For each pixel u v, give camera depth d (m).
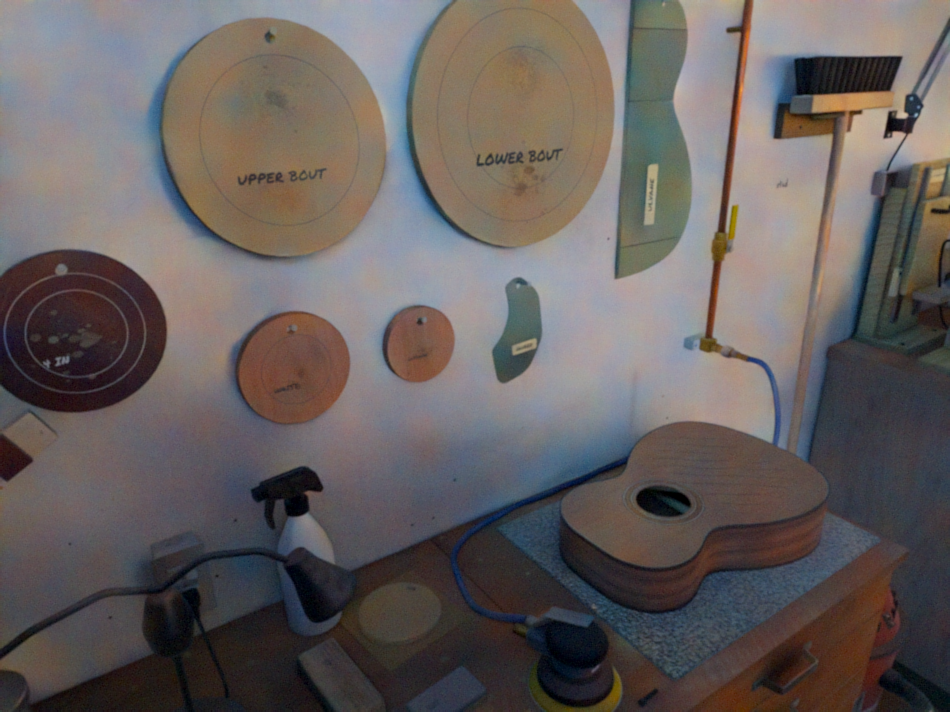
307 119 0.857
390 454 1.124
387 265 1.012
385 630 1.011
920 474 1.697
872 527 1.835
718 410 1.627
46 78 0.719
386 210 0.984
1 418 0.794
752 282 1.541
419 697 0.880
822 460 1.912
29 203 0.744
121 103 0.763
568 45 1.042
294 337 0.944
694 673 0.934
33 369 0.773
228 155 0.817
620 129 1.182
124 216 0.799
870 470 1.802
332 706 0.862
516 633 0.931
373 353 1.046
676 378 1.495
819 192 1.578
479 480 1.257
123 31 0.743
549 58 1.030
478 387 1.185
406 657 0.968
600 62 1.085
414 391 1.112
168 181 0.814
